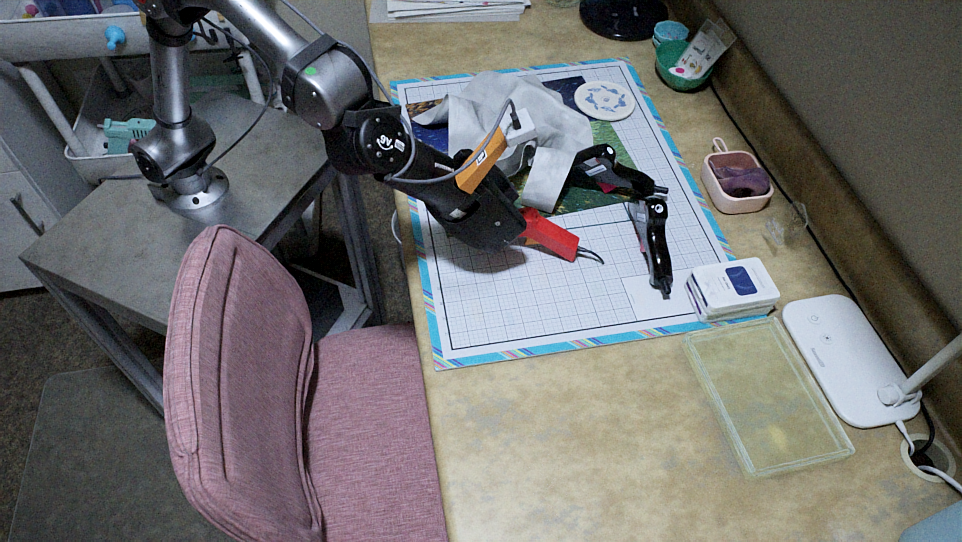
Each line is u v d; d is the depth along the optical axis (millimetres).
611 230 974
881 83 840
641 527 720
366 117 685
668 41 1207
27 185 1453
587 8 1314
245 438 794
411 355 1195
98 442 1525
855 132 899
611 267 932
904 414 790
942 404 792
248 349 886
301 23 1655
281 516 806
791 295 911
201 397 717
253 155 1144
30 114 1495
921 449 785
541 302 894
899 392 784
